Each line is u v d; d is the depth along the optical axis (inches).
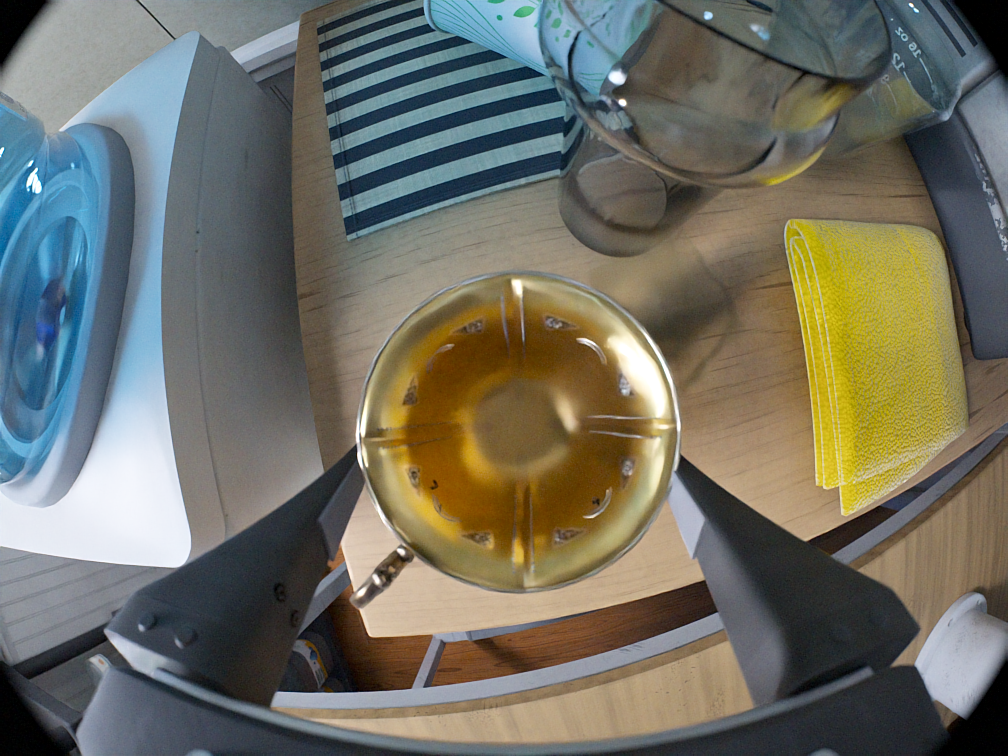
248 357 8.70
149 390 5.87
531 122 8.37
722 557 3.18
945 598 7.72
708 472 7.71
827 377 7.17
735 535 3.24
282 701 9.88
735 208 8.07
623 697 8.45
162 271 6.13
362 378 8.26
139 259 6.08
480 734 8.57
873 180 7.89
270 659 2.45
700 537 3.65
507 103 8.45
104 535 5.76
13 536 6.03
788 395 7.71
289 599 2.93
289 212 11.74
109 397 5.88
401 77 8.69
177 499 5.73
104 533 5.76
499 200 8.38
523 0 6.21
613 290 8.07
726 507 3.66
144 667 2.03
